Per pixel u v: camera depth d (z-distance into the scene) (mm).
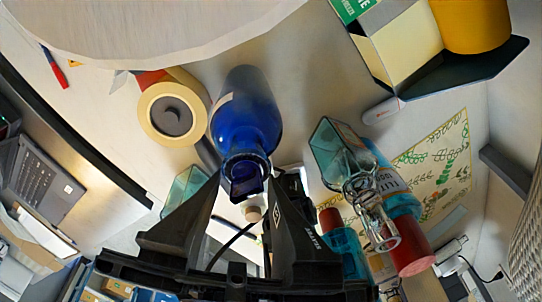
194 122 318
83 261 2621
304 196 362
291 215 128
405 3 198
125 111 378
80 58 54
